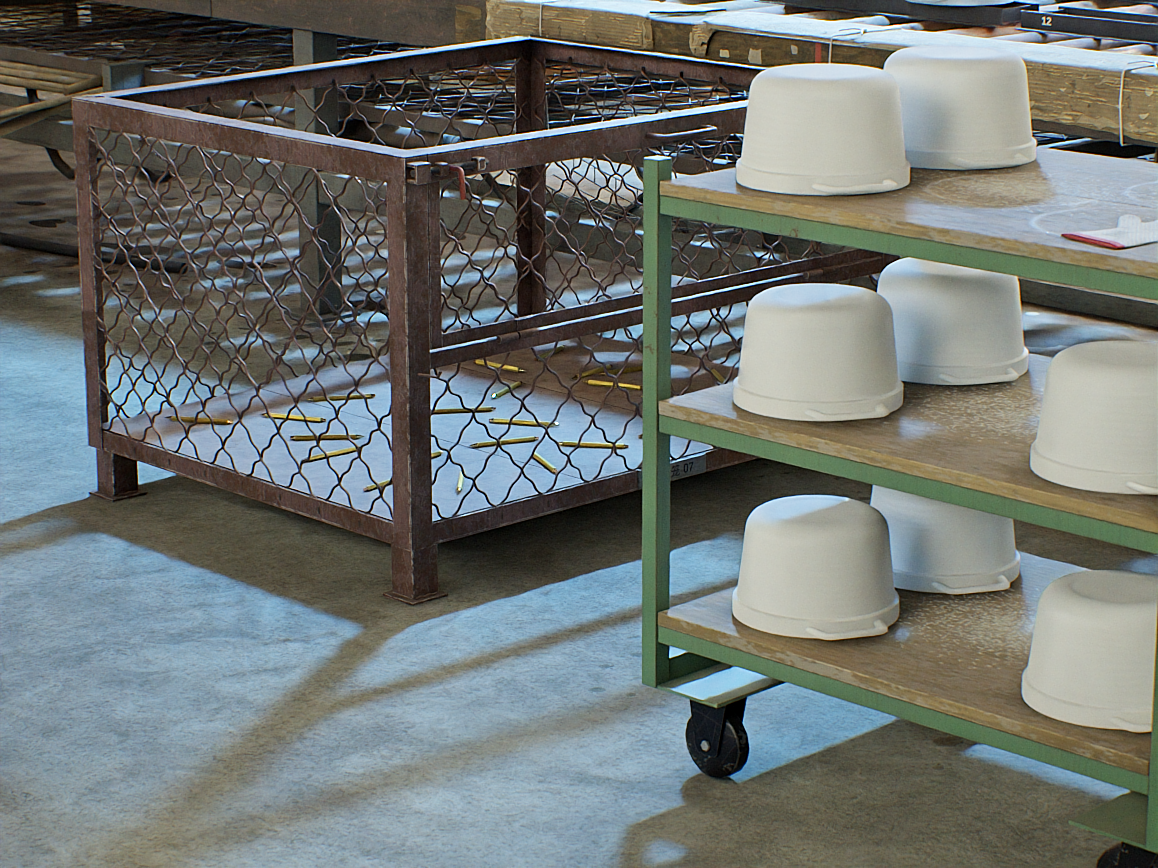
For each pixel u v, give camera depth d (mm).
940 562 4341
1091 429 3710
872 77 4003
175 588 5228
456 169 4964
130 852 4062
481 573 5309
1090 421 3710
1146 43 6046
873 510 4224
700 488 5855
